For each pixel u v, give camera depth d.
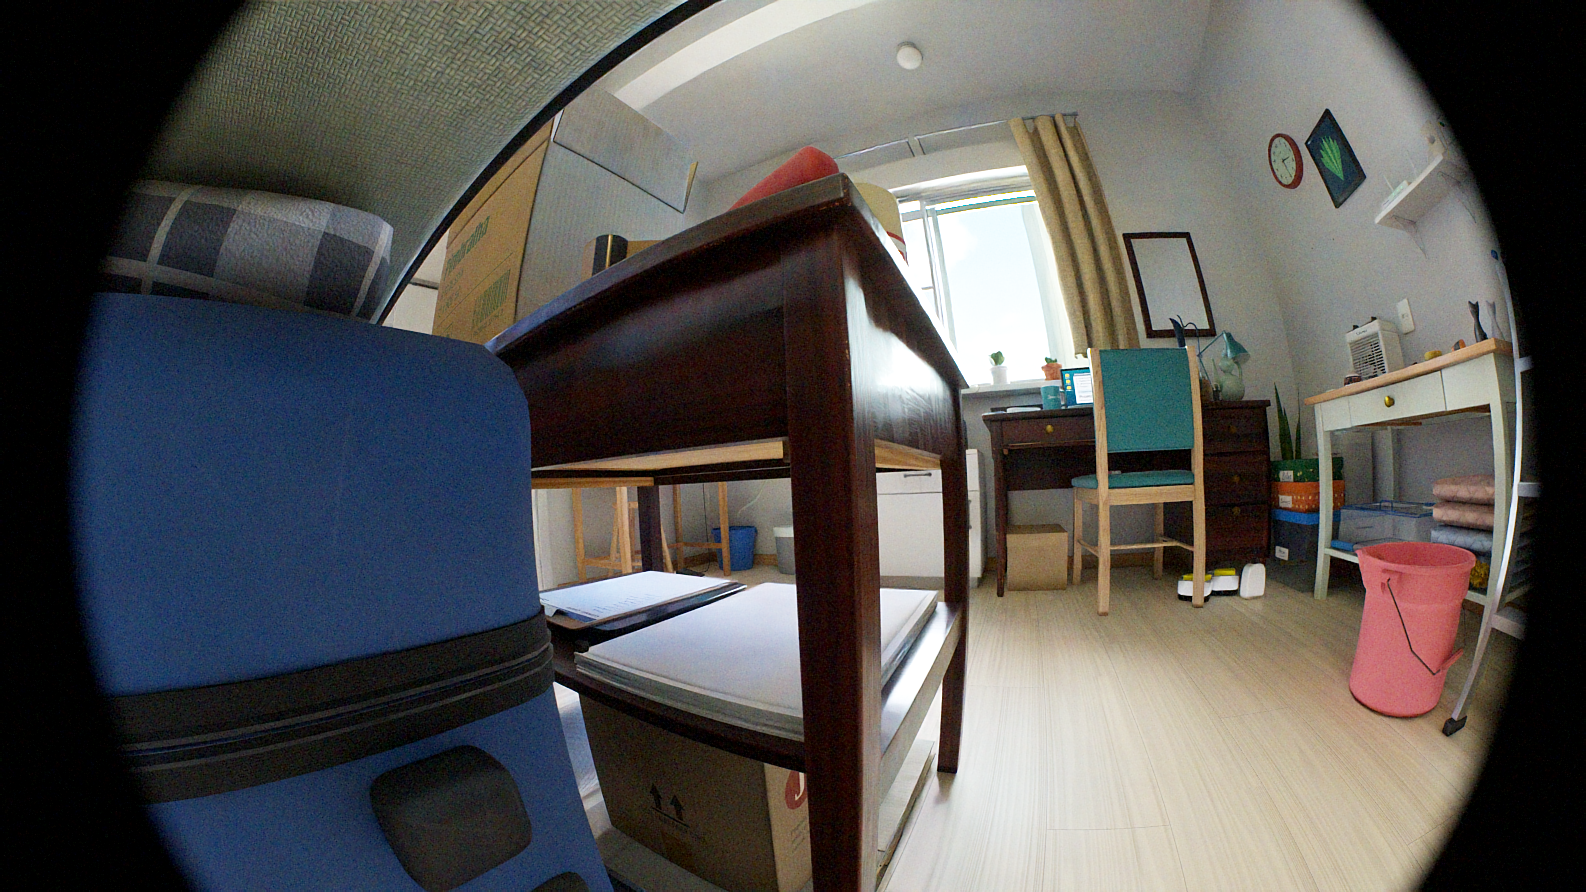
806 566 0.225
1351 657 0.459
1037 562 1.732
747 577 2.482
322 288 0.086
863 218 0.214
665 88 1.743
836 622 0.218
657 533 0.936
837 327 0.215
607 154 0.441
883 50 1.767
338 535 0.064
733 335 0.254
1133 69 1.445
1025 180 2.074
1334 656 0.507
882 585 2.100
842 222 0.215
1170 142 1.577
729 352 0.255
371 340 0.075
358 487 0.070
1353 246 0.652
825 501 0.220
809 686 0.225
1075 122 1.685
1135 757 0.538
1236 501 1.222
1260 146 1.020
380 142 0.091
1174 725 0.583
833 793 0.219
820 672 0.222
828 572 0.220
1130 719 0.657
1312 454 1.097
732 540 2.668
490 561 0.104
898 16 1.494
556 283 0.404
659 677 0.360
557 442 0.337
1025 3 1.233
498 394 0.109
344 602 0.064
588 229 0.435
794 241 0.226
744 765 0.343
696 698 0.336
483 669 0.095
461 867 0.056
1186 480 1.195
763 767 0.334
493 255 0.406
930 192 2.328
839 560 0.217
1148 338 1.822
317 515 0.059
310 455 0.058
